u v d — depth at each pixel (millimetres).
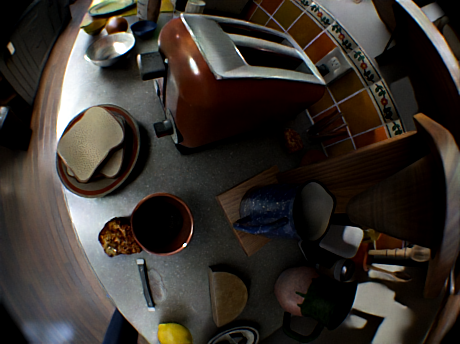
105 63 193
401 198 70
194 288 230
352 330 176
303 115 453
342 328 200
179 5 218
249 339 227
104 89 220
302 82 174
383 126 269
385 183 92
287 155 381
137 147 222
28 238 422
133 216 159
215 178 290
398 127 231
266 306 278
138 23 241
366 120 306
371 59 221
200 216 265
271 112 207
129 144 218
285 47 178
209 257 255
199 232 258
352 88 303
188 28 110
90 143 167
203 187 277
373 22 149
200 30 116
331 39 275
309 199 241
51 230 588
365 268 285
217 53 117
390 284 223
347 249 223
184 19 111
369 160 151
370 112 288
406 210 64
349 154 174
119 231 186
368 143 323
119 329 310
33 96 480
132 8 257
